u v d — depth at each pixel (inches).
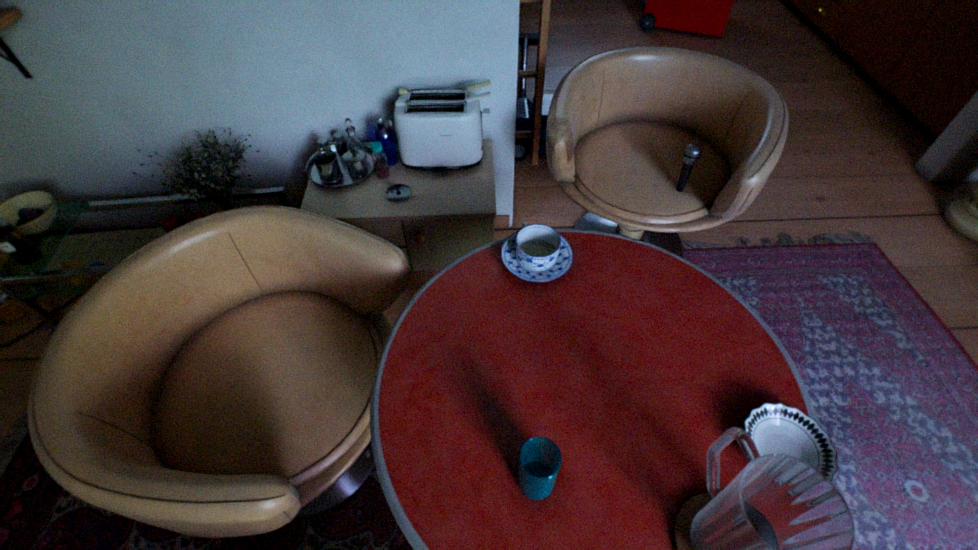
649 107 67.57
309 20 53.26
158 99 60.20
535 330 34.85
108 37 54.16
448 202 56.98
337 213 56.21
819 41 118.44
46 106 60.57
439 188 58.66
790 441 29.07
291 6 52.08
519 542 26.12
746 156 51.60
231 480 29.59
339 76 58.42
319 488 38.53
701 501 26.89
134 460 32.38
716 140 64.21
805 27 123.50
